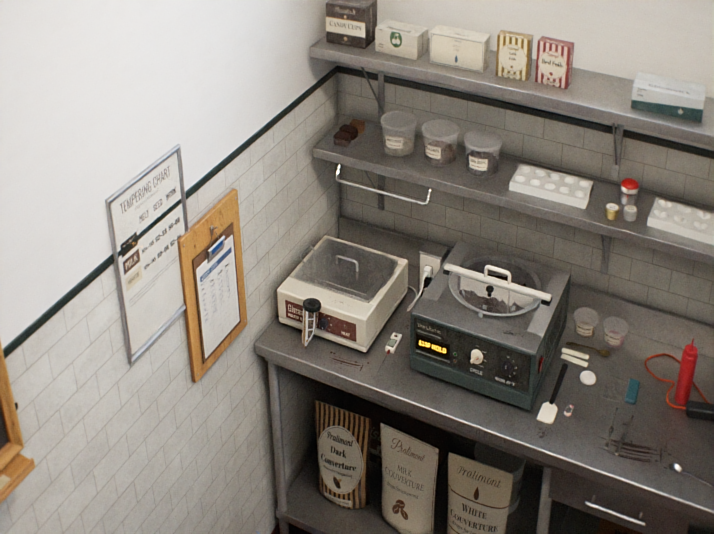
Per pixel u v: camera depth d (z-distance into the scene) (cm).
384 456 337.0
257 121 291.2
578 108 269.1
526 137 311.1
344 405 396.2
